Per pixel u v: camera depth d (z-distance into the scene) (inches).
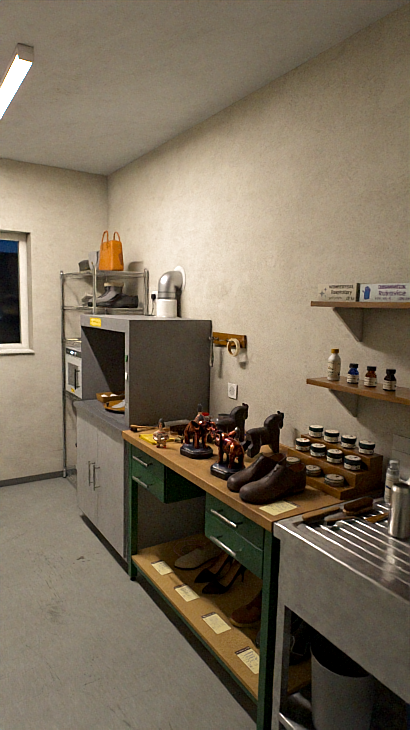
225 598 94.00
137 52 84.85
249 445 91.14
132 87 98.78
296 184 90.22
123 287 161.92
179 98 103.55
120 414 121.61
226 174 108.90
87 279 169.73
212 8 71.68
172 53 84.91
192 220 122.31
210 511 79.14
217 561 103.58
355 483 72.92
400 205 71.95
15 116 116.01
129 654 87.19
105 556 120.42
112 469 115.17
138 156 145.61
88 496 131.74
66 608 99.76
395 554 56.49
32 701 76.50
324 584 56.59
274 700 66.77
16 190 154.05
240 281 106.48
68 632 92.57
